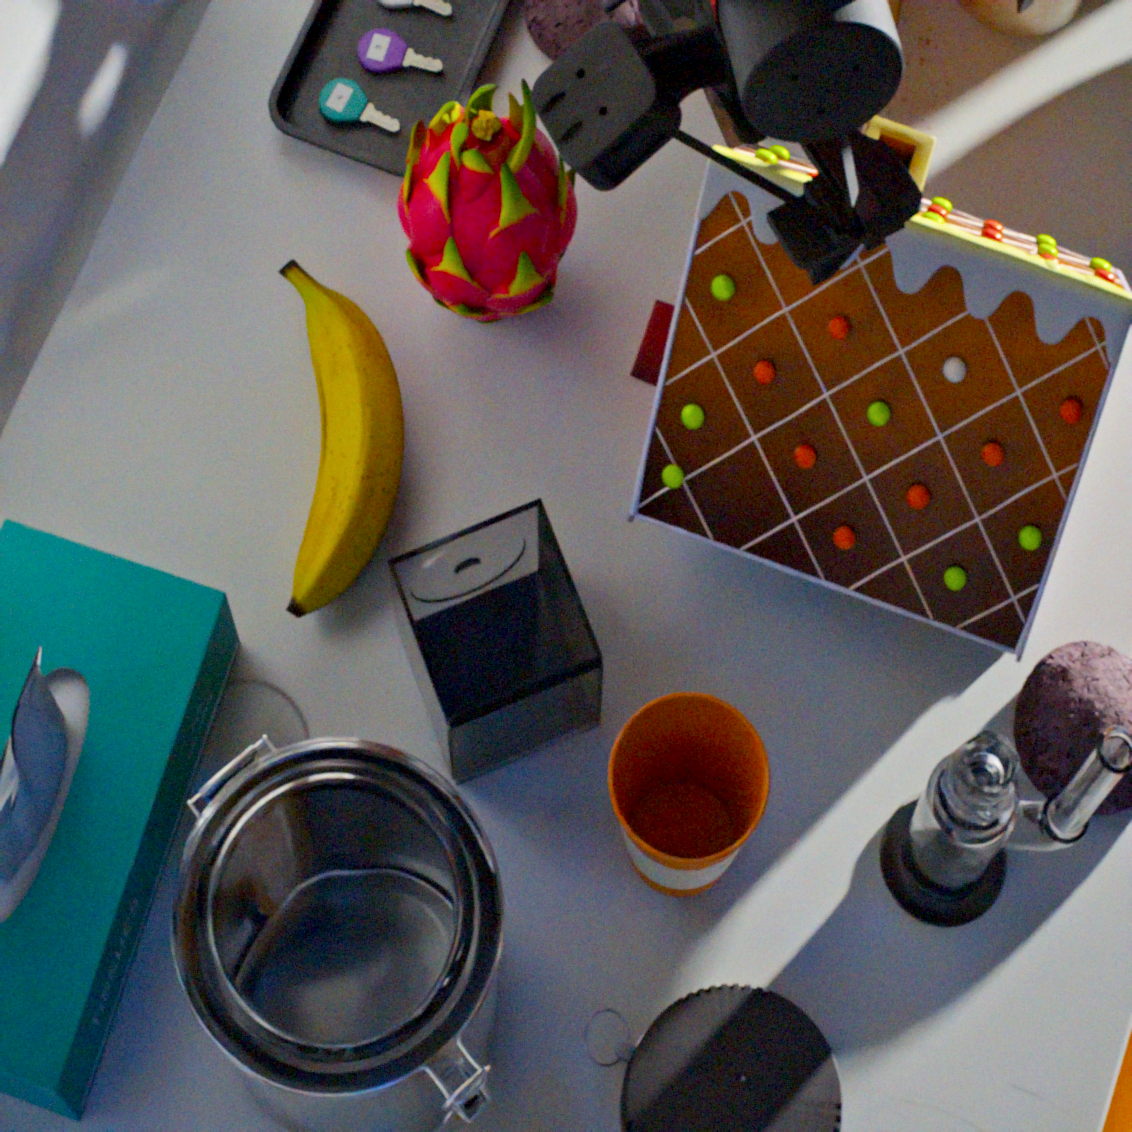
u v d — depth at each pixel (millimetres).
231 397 1224
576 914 1135
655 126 960
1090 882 1143
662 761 1131
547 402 1225
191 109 1282
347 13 1301
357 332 1197
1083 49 1302
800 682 1175
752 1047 1088
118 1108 1101
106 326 1237
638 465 1213
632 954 1129
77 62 1209
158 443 1215
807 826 1151
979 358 1073
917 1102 1106
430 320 1240
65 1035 1051
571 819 1151
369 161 1254
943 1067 1112
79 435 1216
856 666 1179
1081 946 1132
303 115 1278
